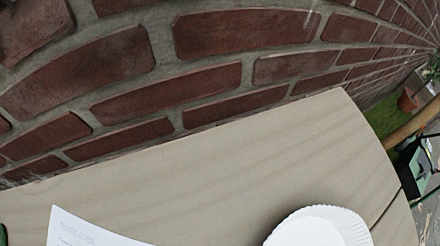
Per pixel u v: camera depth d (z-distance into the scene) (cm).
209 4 13.8
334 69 33.5
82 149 22.8
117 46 13.3
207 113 28.5
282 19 17.5
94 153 25.1
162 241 9.2
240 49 19.6
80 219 9.0
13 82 9.0
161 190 11.1
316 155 13.1
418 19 26.7
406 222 8.7
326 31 21.5
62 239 7.7
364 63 37.7
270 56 22.5
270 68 24.7
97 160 27.7
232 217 10.4
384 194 10.8
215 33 16.5
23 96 10.7
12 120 11.6
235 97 27.8
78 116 17.7
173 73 19.3
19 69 8.8
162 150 12.8
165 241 9.3
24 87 10.2
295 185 11.7
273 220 10.3
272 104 35.8
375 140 14.0
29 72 9.7
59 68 11.5
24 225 7.0
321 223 10.0
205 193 11.3
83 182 10.7
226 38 17.6
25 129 13.9
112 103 18.4
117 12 11.0
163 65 17.8
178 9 13.2
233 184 11.7
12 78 8.7
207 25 15.4
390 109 119.6
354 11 19.3
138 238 9.1
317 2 16.7
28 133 14.4
